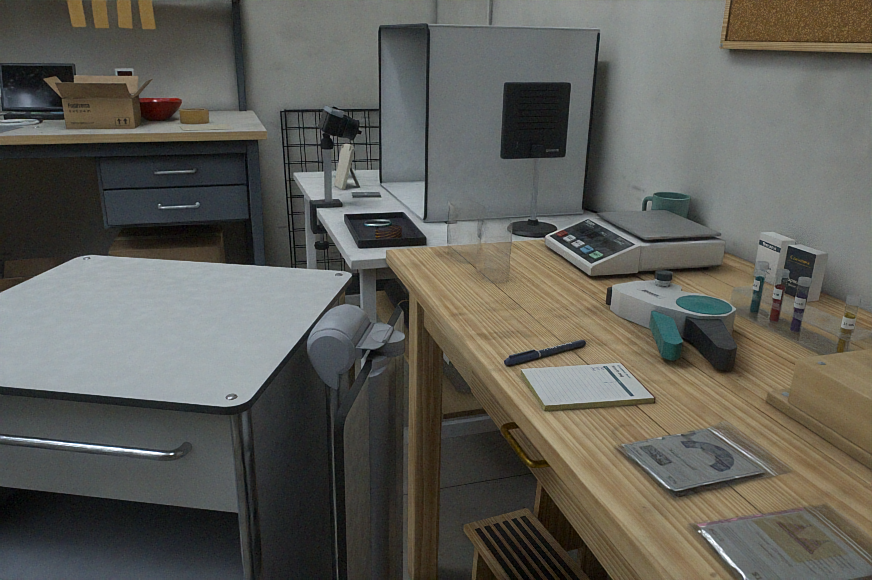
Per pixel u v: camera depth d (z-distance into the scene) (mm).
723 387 915
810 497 696
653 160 1744
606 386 894
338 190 2233
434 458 1566
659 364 977
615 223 1430
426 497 1594
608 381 907
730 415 846
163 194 2520
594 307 1181
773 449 777
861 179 1188
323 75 3190
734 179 1478
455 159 1829
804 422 823
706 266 1371
